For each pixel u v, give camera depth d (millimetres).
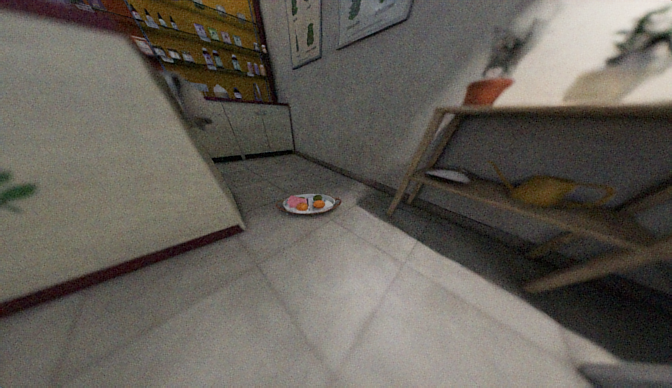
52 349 371
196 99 526
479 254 686
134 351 372
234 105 1567
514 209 474
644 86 390
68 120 303
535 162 578
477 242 754
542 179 475
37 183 323
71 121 306
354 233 782
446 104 711
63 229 384
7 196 311
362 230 805
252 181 1342
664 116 380
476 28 557
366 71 945
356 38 897
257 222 834
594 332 440
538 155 565
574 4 415
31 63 254
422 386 339
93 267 467
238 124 1683
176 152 429
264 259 622
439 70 682
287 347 388
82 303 460
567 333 435
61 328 406
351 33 911
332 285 536
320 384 337
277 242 708
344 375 350
